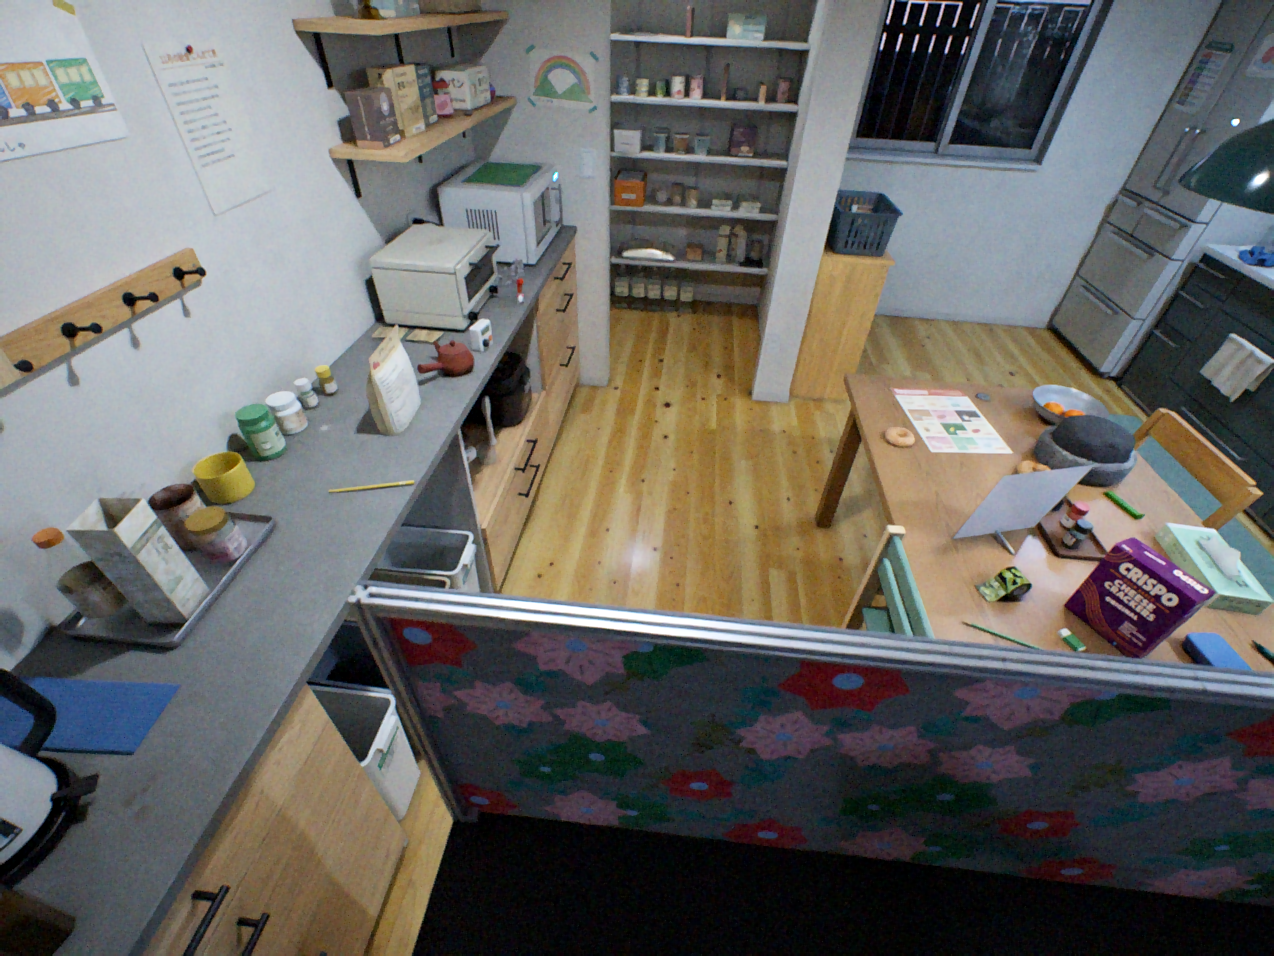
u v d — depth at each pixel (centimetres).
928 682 56.4
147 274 107.3
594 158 252.1
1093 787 67.0
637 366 346.4
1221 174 95.1
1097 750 61.6
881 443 177.5
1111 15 299.4
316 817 104.3
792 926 81.6
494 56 232.6
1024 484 133.1
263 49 131.5
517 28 225.8
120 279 103.5
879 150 356.0
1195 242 300.1
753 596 217.4
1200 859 77.1
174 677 92.1
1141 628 117.2
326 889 110.2
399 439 141.6
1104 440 159.5
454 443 161.3
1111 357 343.8
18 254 87.9
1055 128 334.3
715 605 213.6
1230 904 85.4
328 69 153.3
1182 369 303.2
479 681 64.8
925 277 395.3
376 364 132.4
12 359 87.1
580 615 53.5
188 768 81.8
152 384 112.2
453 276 172.6
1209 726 56.6
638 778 77.7
